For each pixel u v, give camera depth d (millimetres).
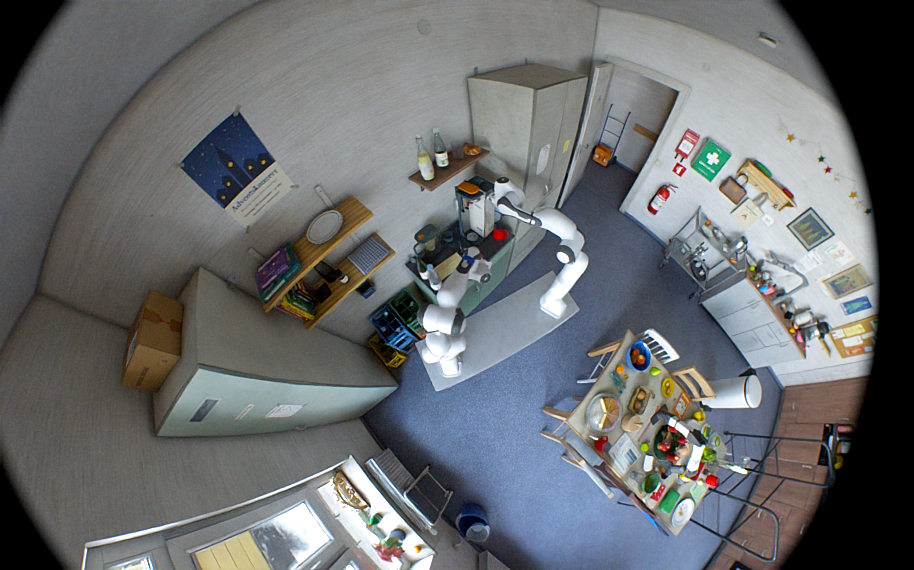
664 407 827
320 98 587
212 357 469
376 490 1202
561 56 997
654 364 1005
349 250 1260
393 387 1958
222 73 297
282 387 745
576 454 900
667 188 1422
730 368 934
